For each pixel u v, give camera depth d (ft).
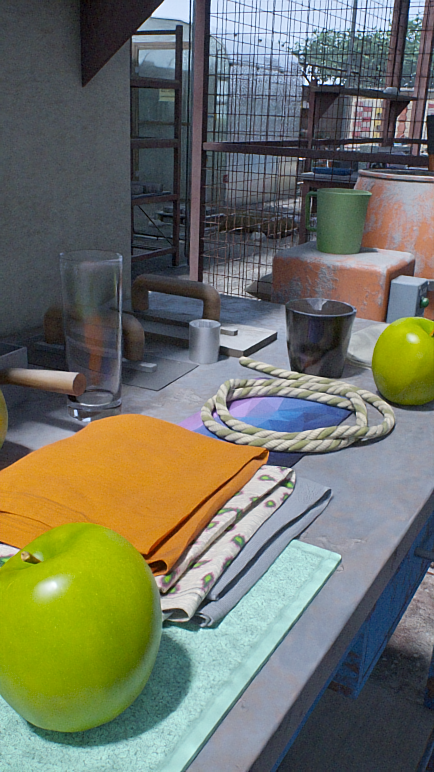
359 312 5.227
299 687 1.341
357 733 3.926
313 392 2.649
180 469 1.911
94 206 3.865
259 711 1.282
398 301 5.124
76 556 1.138
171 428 2.139
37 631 1.075
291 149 9.470
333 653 1.482
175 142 17.518
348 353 3.133
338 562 1.704
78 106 3.604
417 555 2.557
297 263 5.364
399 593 2.483
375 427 2.355
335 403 2.601
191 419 2.465
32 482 1.843
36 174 3.457
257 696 1.315
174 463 1.937
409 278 5.209
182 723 1.233
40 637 1.074
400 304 5.123
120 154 3.959
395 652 5.487
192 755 1.174
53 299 3.742
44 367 2.924
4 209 3.332
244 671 1.353
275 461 2.190
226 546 1.608
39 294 3.646
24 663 1.081
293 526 1.800
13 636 1.083
